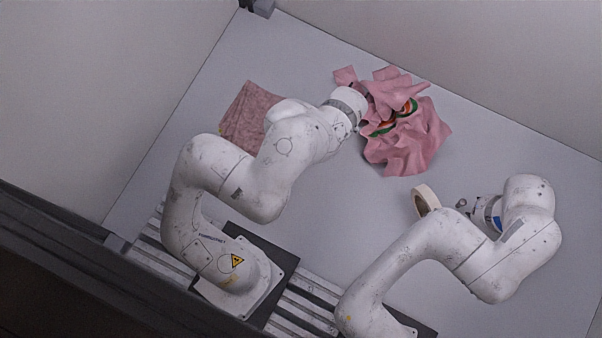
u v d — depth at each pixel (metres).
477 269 0.885
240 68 1.393
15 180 0.910
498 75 1.219
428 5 1.117
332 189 1.319
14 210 0.520
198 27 1.267
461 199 1.267
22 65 0.793
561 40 1.023
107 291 0.503
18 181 0.919
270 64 1.396
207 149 0.824
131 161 1.281
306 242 1.288
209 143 0.830
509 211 0.992
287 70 1.392
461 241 0.891
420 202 1.285
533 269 0.874
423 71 1.356
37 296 1.989
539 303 1.258
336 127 1.016
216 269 0.951
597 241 1.292
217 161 0.818
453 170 1.331
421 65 1.335
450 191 1.319
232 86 1.381
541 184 0.991
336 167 1.332
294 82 1.384
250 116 1.328
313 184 1.322
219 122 1.358
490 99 1.324
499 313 1.253
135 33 1.030
